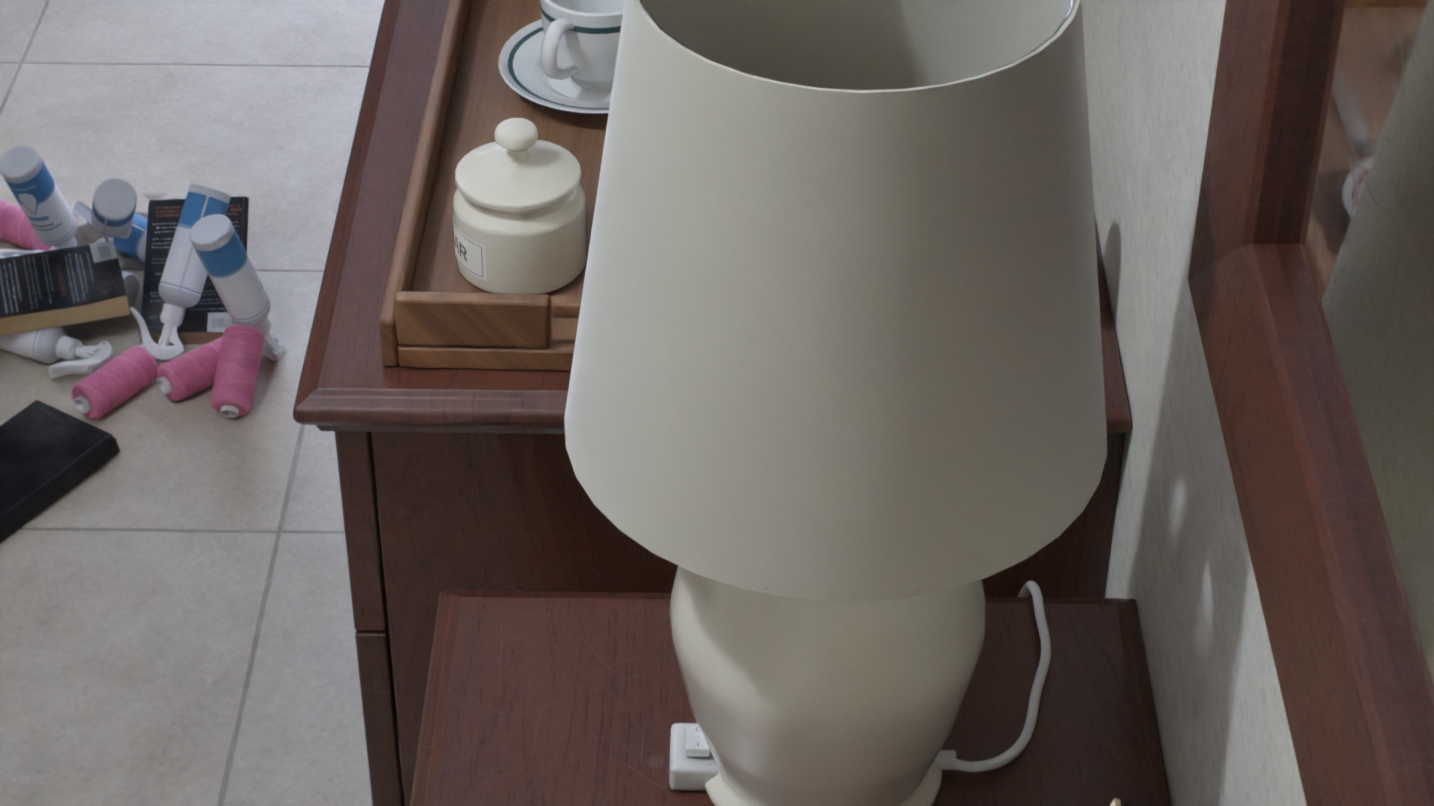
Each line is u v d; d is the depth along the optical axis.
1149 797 1.254
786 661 1.137
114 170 3.159
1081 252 1.038
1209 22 1.185
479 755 1.271
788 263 0.979
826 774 1.176
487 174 1.429
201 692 2.456
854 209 0.965
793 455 1.018
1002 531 1.054
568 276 1.455
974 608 1.172
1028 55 0.964
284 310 2.936
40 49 3.383
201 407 2.796
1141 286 1.372
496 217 1.425
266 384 2.829
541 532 1.465
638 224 1.017
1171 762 1.263
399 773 1.583
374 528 1.467
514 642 1.334
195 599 2.557
